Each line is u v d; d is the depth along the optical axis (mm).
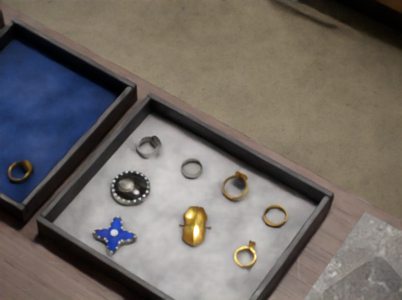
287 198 966
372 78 2193
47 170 982
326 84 2184
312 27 2270
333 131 2118
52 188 967
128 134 1000
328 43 2245
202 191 970
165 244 939
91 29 2265
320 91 2174
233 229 948
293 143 2101
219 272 924
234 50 2234
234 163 987
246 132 2116
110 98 1029
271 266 927
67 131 1007
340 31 2264
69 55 1040
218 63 2214
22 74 1045
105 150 973
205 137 998
